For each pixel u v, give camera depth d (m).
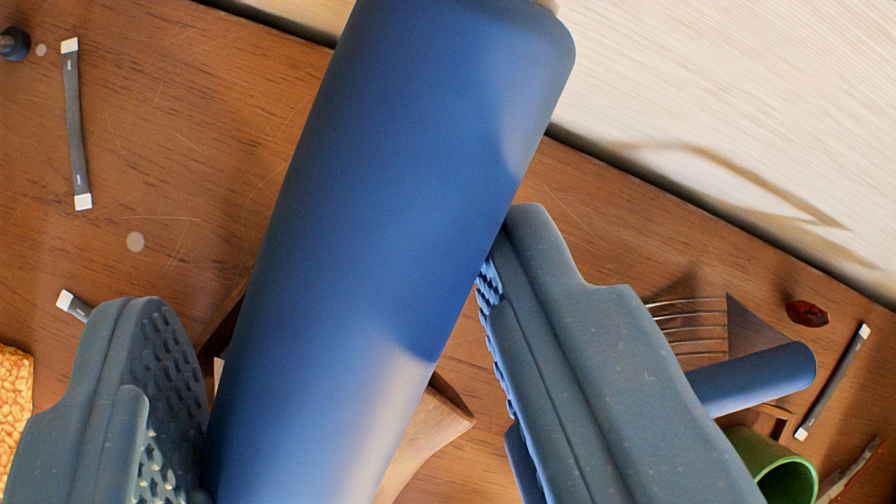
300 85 0.378
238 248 0.387
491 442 0.434
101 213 0.368
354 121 0.069
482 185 0.072
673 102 0.251
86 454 0.062
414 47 0.065
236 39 0.367
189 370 0.098
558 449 0.057
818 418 0.483
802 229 0.388
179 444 0.086
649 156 0.388
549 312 0.071
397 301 0.074
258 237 0.388
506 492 0.442
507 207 0.079
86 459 0.061
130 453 0.064
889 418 0.501
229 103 0.372
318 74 0.379
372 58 0.067
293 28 0.409
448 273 0.076
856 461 0.498
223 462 0.083
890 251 0.318
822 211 0.312
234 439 0.081
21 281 0.363
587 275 0.427
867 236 0.313
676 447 0.054
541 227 0.085
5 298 0.362
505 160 0.072
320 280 0.073
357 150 0.069
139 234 0.374
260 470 0.080
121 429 0.066
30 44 0.339
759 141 0.248
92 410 0.068
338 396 0.077
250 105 0.375
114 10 0.349
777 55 0.158
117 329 0.080
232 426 0.081
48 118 0.351
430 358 0.082
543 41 0.067
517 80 0.068
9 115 0.345
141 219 0.373
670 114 0.272
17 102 0.345
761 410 0.451
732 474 0.051
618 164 0.469
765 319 0.457
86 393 0.069
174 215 0.377
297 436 0.078
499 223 0.080
